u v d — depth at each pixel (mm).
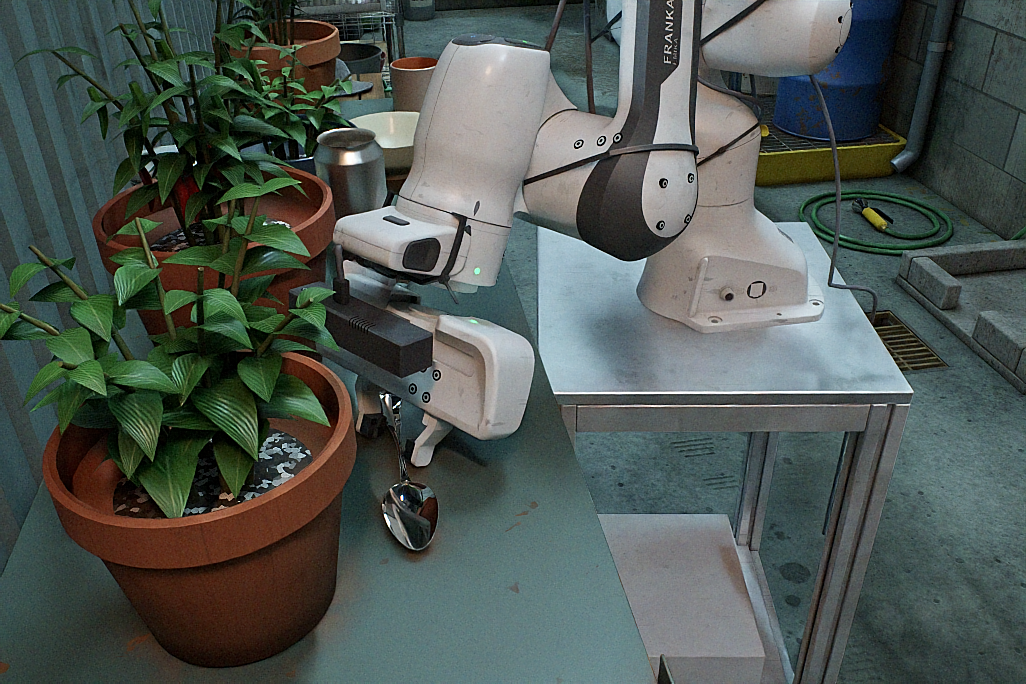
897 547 1766
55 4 1052
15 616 577
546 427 737
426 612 574
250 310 493
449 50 633
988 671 1518
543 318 1067
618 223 631
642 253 658
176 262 501
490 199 640
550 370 972
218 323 439
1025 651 1551
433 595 586
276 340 485
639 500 1896
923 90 3171
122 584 501
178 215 725
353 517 650
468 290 667
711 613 1315
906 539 1784
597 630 559
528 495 667
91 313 469
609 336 1029
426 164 638
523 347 647
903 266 2640
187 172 691
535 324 2523
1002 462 1979
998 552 1750
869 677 1512
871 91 3282
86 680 535
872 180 3382
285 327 459
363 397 717
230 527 453
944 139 3183
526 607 576
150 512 509
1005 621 1607
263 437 478
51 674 539
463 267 640
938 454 2006
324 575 547
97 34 1170
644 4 604
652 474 1966
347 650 550
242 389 471
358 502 664
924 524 1819
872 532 1030
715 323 1035
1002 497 1883
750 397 934
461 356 647
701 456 2016
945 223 3044
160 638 534
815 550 1763
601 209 627
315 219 709
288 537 489
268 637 531
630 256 660
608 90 4438
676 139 632
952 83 3108
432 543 626
